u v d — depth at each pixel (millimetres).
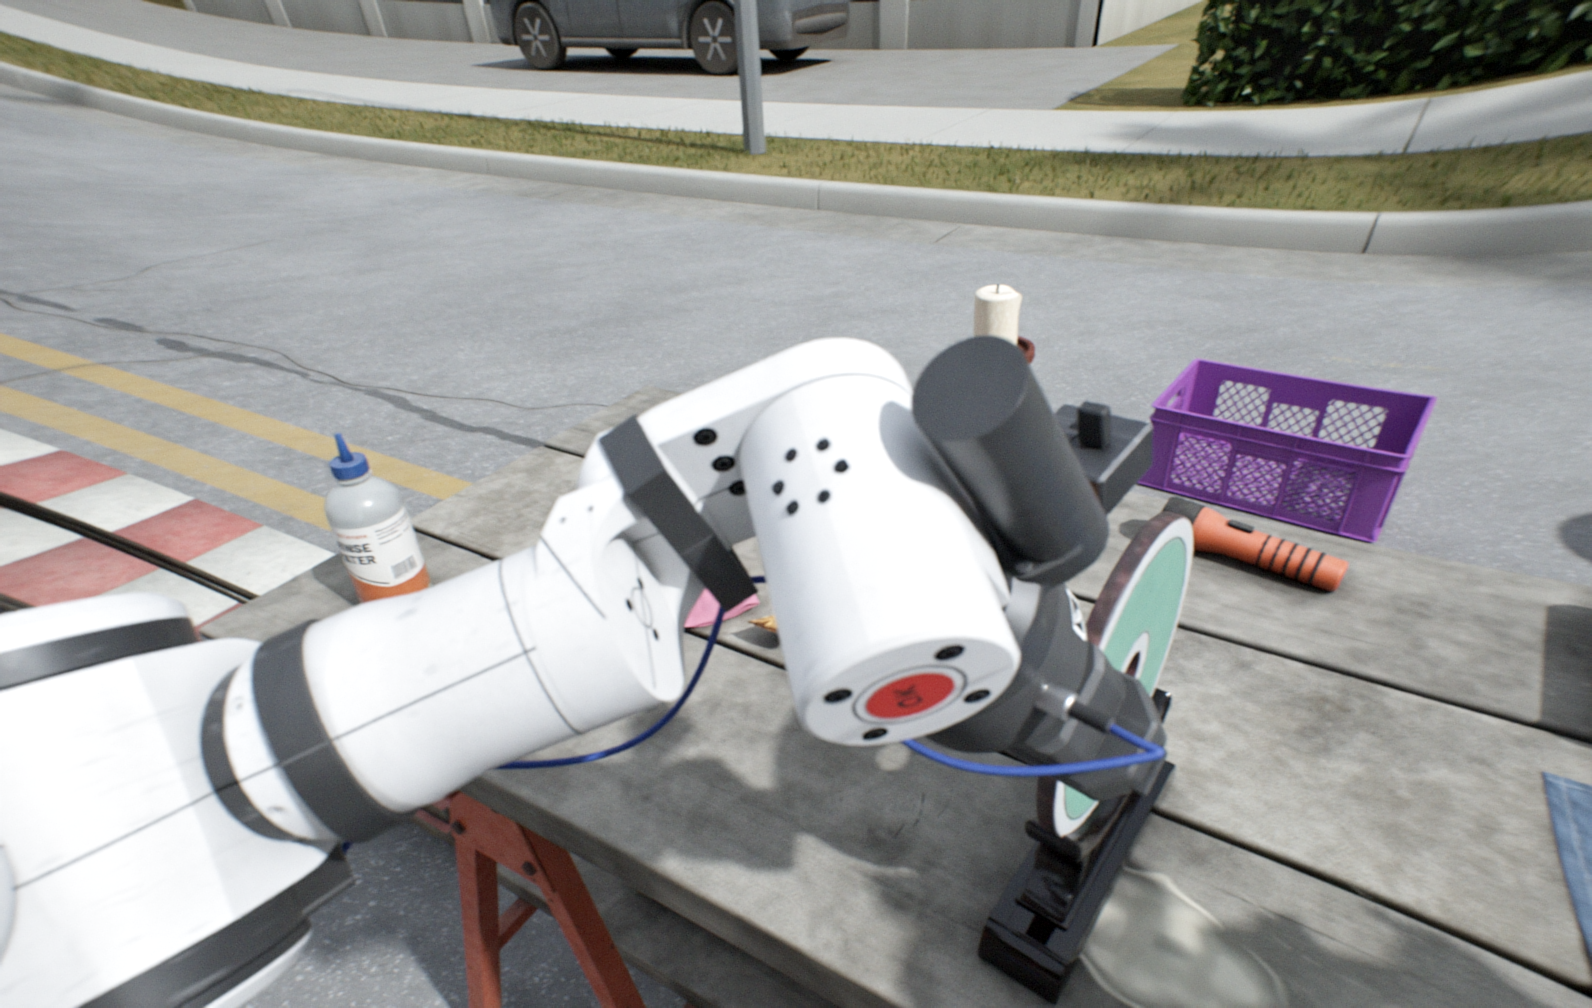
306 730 271
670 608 323
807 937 595
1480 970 574
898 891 621
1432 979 567
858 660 225
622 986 994
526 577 276
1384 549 933
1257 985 559
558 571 272
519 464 1186
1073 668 338
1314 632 829
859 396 273
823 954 585
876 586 232
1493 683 770
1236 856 635
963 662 238
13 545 2304
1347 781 687
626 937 1147
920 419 248
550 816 697
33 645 265
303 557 2202
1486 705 750
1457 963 576
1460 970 573
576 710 276
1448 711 745
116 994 261
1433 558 917
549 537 281
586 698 273
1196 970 566
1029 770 306
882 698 245
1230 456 2439
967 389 244
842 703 243
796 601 246
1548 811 668
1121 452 362
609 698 275
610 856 675
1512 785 685
